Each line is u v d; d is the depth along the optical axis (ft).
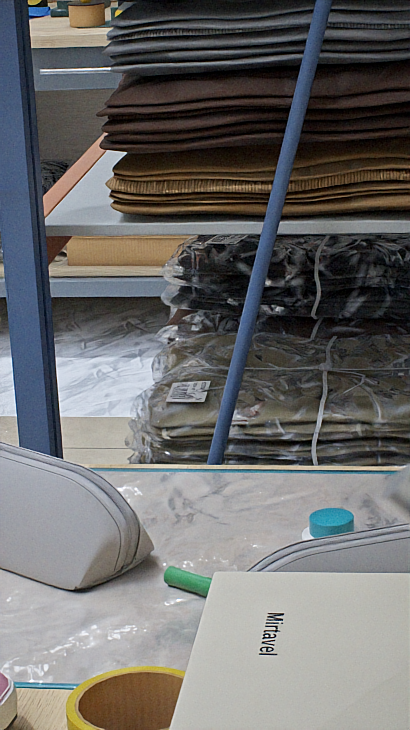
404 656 3.324
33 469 4.606
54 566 4.506
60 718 3.903
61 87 13.796
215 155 5.538
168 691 3.778
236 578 3.672
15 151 5.375
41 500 4.557
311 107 5.310
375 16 5.315
